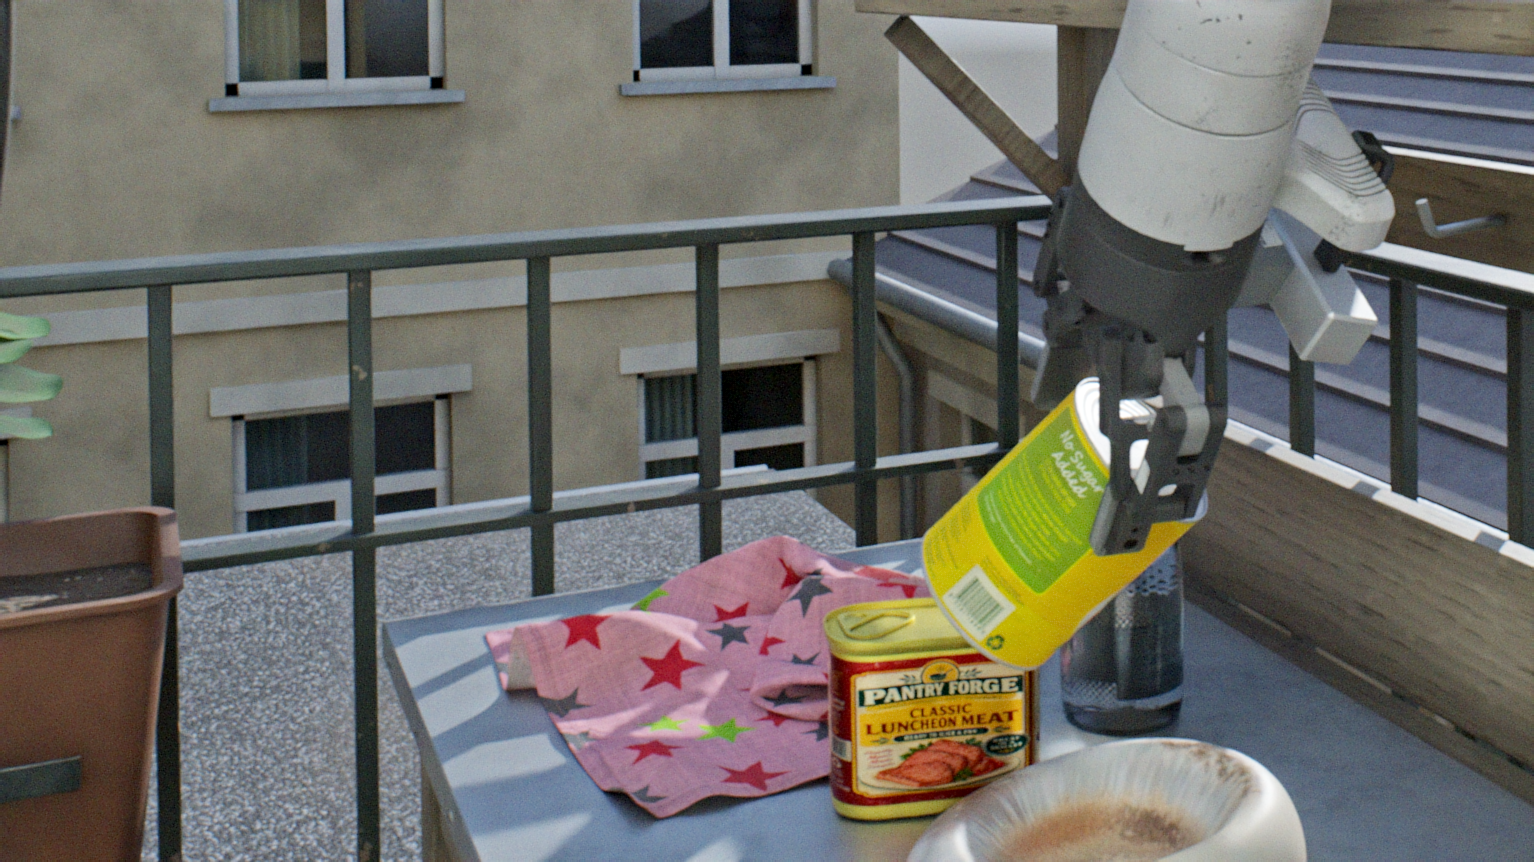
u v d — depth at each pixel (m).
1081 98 1.323
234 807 2.797
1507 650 0.961
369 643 1.208
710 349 1.302
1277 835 0.790
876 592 1.088
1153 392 0.752
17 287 1.103
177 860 1.160
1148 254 0.716
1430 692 1.019
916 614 0.940
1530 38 0.676
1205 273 0.724
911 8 1.202
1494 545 0.978
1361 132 0.764
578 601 1.209
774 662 1.056
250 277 1.159
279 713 3.144
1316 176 0.734
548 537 1.254
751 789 0.928
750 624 1.115
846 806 0.898
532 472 1.251
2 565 1.064
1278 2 0.666
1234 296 0.749
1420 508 1.044
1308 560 1.122
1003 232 1.397
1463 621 0.993
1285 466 1.142
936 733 0.900
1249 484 1.179
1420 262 1.116
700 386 1.303
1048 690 1.056
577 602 1.207
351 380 1.202
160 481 1.153
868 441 1.352
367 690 1.208
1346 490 1.086
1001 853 0.815
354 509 1.203
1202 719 1.015
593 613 1.187
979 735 0.905
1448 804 0.911
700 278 1.300
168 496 1.155
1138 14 0.688
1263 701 1.038
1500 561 0.965
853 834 0.885
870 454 1.353
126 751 0.954
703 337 1.300
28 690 0.930
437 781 0.974
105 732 0.947
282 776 2.901
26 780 0.912
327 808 2.790
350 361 1.202
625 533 4.118
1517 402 1.054
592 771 0.952
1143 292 0.726
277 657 3.398
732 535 4.095
